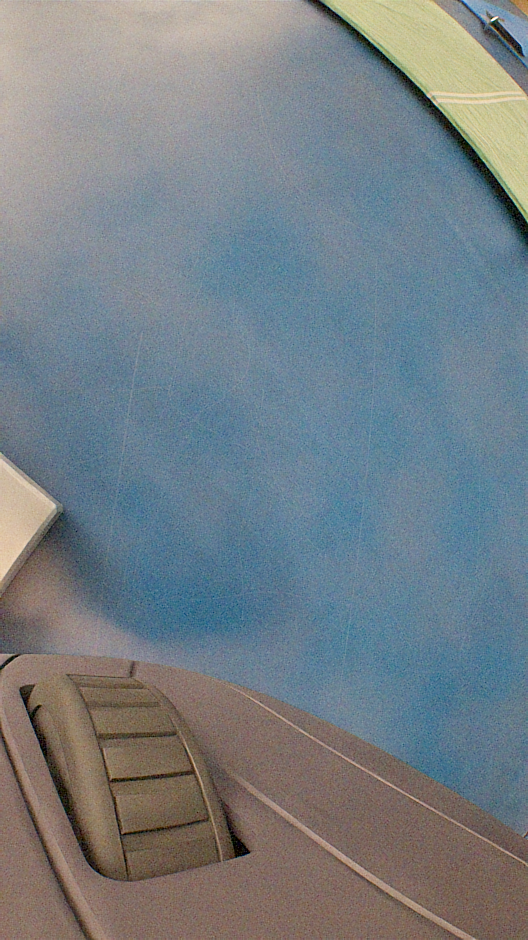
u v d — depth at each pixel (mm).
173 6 172
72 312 150
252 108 182
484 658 207
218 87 177
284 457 173
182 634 156
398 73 227
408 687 187
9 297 142
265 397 172
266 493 169
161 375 160
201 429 163
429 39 239
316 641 173
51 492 144
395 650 185
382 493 187
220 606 161
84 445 149
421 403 199
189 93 171
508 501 219
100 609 147
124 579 150
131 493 153
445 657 196
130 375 156
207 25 178
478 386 216
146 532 154
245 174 178
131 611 150
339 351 185
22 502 124
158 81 167
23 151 145
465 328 217
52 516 128
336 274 188
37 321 146
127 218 159
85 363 151
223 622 161
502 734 214
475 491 208
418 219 213
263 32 190
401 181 212
